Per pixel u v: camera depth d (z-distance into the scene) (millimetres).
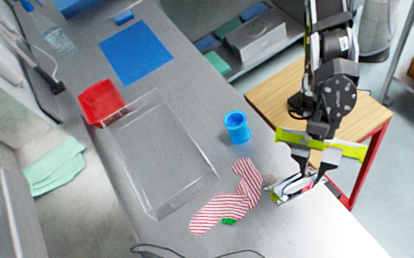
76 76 1198
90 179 889
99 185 873
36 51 1327
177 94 1046
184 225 805
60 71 1231
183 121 981
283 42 2153
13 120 934
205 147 915
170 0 1968
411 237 1572
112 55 1211
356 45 397
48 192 895
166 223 818
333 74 386
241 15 2257
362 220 1660
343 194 1591
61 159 923
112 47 1234
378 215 1657
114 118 1020
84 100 1079
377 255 682
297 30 2185
